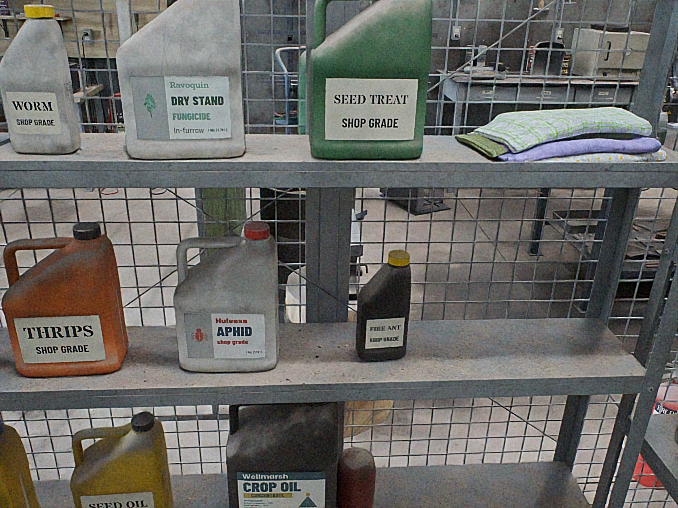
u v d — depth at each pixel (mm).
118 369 1142
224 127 954
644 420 1188
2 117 5213
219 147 963
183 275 1098
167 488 1313
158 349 1212
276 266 1093
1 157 953
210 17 885
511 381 1128
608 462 1507
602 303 1359
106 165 900
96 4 4703
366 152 979
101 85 4918
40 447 2171
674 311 1084
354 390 1110
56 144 963
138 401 1084
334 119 955
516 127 1019
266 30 4607
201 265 1109
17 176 897
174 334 1264
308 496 1252
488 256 3791
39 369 1104
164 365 1163
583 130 995
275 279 1086
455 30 4939
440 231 4153
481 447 2225
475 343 1261
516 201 4767
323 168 927
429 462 2149
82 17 4735
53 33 904
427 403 2449
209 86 924
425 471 1504
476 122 5324
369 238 4010
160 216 4283
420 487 1456
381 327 1155
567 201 4797
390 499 1420
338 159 989
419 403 2449
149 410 2369
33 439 2207
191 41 891
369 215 4404
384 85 939
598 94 4649
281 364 1175
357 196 4787
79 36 4790
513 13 4963
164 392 1080
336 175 933
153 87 911
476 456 2182
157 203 4527
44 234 3938
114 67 5114
